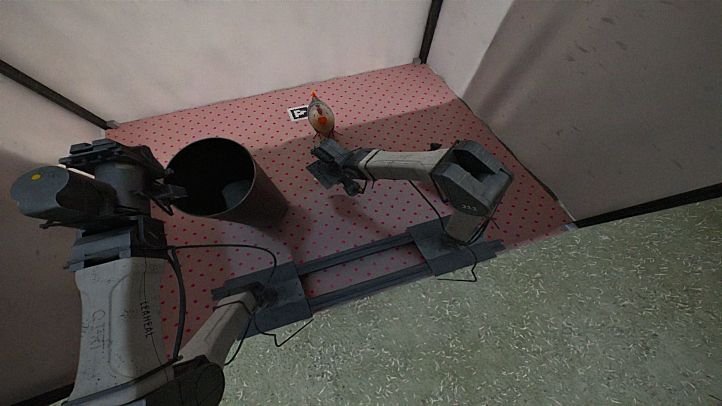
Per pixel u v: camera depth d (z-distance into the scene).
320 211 0.808
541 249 1.408
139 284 0.284
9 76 0.714
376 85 1.083
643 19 0.463
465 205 0.367
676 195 0.501
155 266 0.308
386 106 1.024
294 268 0.681
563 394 1.110
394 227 0.780
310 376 1.156
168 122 0.996
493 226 0.778
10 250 0.559
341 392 1.134
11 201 0.595
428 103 1.029
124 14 0.685
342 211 0.808
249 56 0.903
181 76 0.897
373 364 1.182
